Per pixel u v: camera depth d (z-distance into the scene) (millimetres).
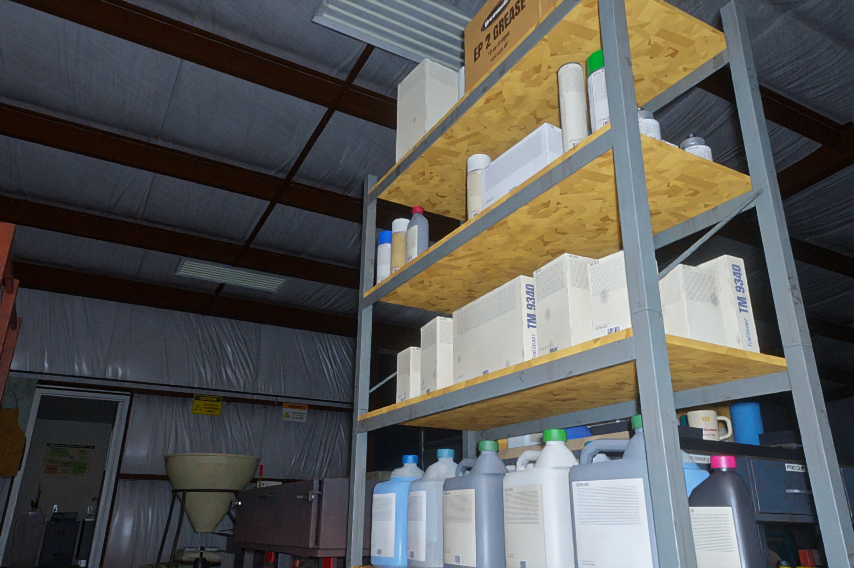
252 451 8619
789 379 1223
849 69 5321
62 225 6749
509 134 1870
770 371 1275
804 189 6847
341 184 6466
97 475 11908
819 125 5934
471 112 1771
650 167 1316
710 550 1103
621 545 1026
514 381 1300
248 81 5113
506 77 1633
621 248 1700
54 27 4568
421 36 3813
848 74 5368
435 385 1614
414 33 3791
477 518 1372
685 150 1386
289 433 8934
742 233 7565
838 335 10829
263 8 4472
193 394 8272
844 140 6032
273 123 5537
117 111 5354
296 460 8873
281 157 5991
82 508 11647
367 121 5588
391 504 1735
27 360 7668
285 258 7893
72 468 11750
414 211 1937
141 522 7740
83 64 4875
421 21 3650
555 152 1396
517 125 1827
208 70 4979
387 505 1744
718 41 1512
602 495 1075
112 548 7529
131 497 7773
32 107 5378
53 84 5058
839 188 6862
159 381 8318
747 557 1060
